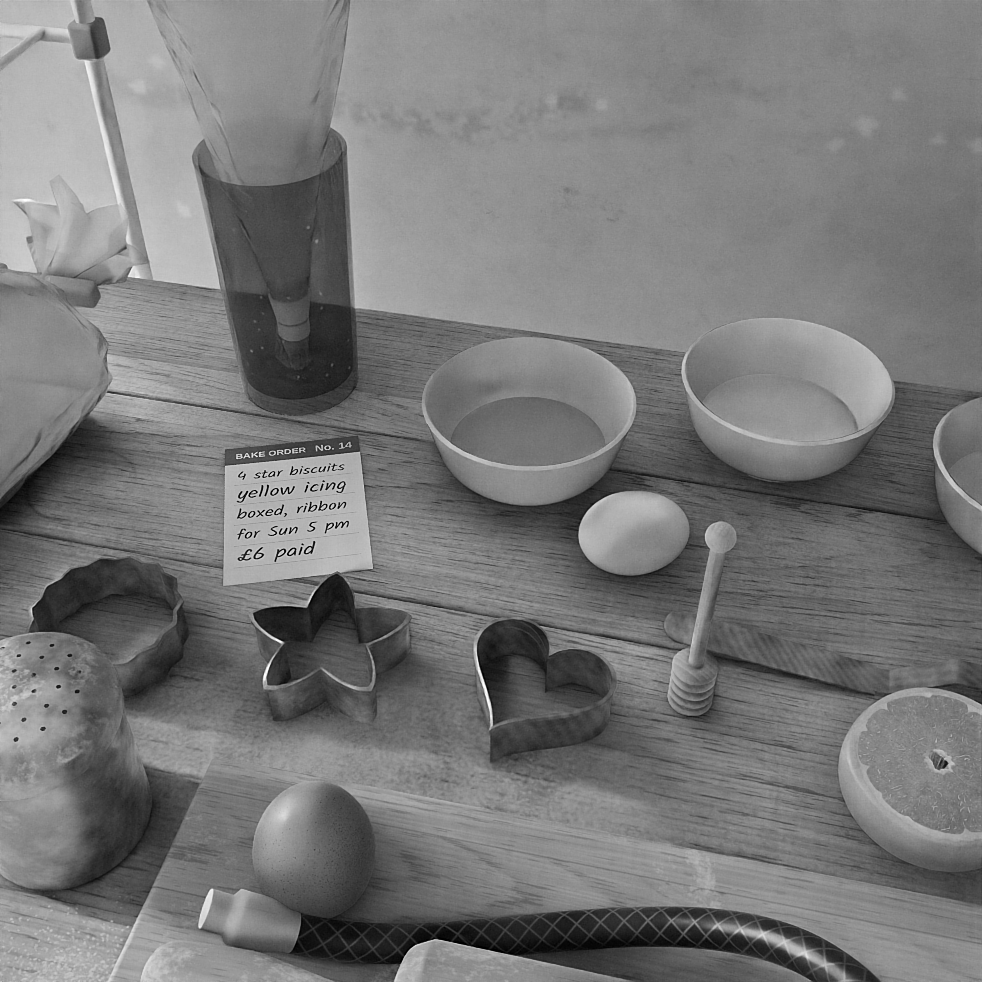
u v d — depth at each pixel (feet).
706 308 3.539
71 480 2.182
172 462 2.218
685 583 1.991
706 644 1.717
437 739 1.763
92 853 1.558
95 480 2.182
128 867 1.613
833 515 2.109
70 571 1.906
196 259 3.863
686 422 2.298
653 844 1.568
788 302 3.462
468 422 2.196
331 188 3.570
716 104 3.129
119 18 3.367
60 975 1.504
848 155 3.136
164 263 3.904
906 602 1.958
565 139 3.292
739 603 1.958
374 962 1.399
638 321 3.624
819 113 3.081
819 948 1.275
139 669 1.803
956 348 3.433
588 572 2.010
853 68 2.987
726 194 3.287
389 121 3.381
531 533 2.078
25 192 3.847
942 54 2.916
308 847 1.383
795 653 1.856
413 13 3.158
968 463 2.093
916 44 2.915
